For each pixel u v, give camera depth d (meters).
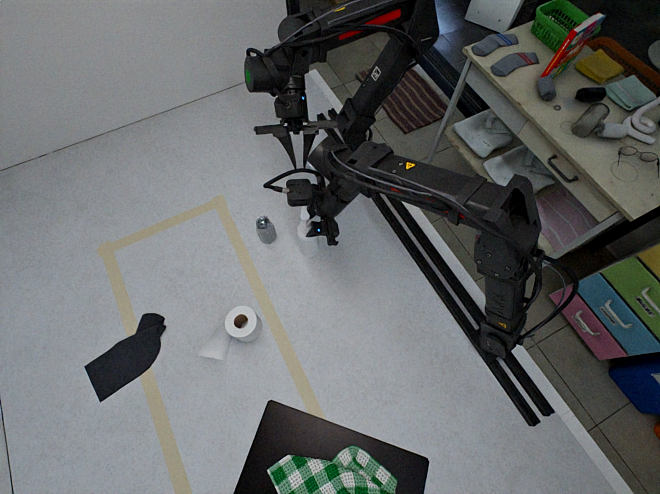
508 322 0.594
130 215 0.920
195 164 0.989
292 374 0.760
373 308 0.822
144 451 0.700
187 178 0.969
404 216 0.901
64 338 0.790
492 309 0.600
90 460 0.693
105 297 0.829
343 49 2.536
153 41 0.894
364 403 0.738
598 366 1.646
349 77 2.420
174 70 0.980
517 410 0.734
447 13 2.709
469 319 0.812
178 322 0.805
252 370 0.763
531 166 1.683
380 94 0.786
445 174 0.483
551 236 1.540
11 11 0.720
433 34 0.674
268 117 1.063
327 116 1.066
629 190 1.124
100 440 0.708
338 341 0.790
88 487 0.675
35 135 0.943
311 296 0.833
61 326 0.800
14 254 0.873
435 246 0.892
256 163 0.992
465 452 0.702
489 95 1.417
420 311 0.819
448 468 0.691
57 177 0.968
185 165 0.987
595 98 1.243
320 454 0.696
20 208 0.927
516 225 0.467
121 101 0.979
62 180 0.964
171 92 1.029
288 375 0.760
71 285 0.841
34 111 0.893
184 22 0.892
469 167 2.113
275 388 0.749
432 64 2.467
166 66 0.961
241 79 1.108
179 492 0.672
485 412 0.732
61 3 0.747
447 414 0.730
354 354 0.778
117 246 0.883
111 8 0.796
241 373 0.761
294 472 0.681
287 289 0.839
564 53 1.196
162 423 0.720
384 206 0.917
